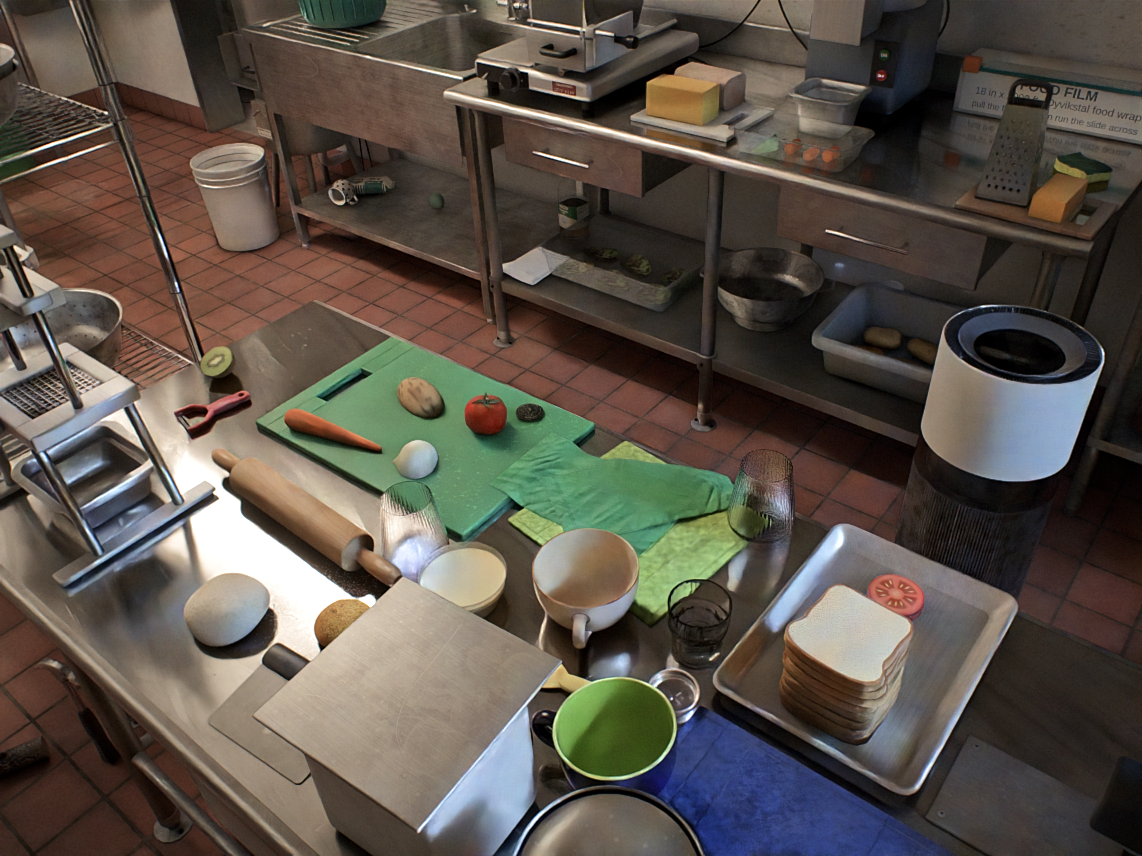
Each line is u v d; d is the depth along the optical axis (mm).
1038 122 1904
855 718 989
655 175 2608
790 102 2604
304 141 4042
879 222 2174
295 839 963
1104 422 2350
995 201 2020
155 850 1911
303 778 1014
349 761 799
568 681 1087
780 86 2712
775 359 2747
